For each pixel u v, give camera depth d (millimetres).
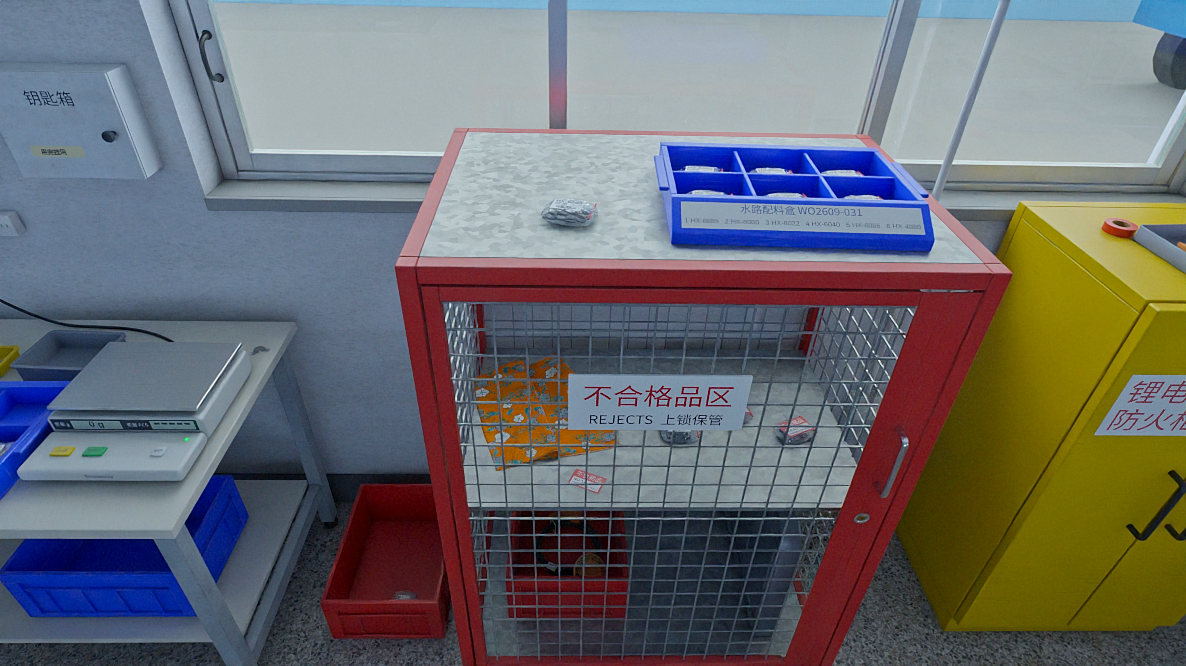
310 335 1784
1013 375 1567
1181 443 1383
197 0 1401
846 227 1011
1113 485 1457
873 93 1571
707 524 1973
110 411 1311
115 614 1581
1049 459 1449
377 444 2028
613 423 1136
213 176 1579
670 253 994
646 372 1672
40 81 1315
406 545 2027
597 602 1684
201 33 1439
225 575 1694
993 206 1595
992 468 1642
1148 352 1239
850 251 1012
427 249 987
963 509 1761
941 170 1522
